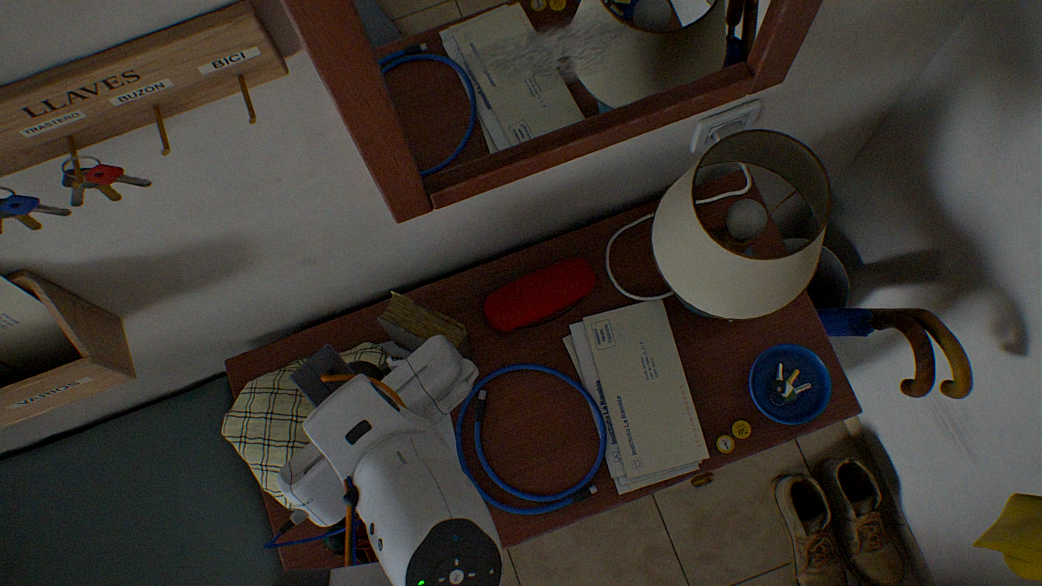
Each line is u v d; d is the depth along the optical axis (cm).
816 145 141.3
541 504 122.7
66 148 69.5
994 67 111.9
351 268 119.2
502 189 112.4
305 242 106.1
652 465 122.2
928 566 189.7
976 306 135.5
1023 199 115.6
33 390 96.6
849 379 195.2
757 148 105.9
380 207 104.4
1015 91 109.7
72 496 137.2
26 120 64.6
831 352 125.6
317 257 111.6
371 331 129.7
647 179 128.1
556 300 125.5
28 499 137.1
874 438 193.4
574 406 125.7
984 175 121.8
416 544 63.3
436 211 111.5
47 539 135.7
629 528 202.6
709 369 126.0
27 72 62.4
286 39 69.2
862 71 118.8
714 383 125.5
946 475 165.9
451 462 73.9
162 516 136.1
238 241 99.4
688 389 124.4
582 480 122.7
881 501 200.7
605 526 202.9
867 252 164.7
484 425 125.7
